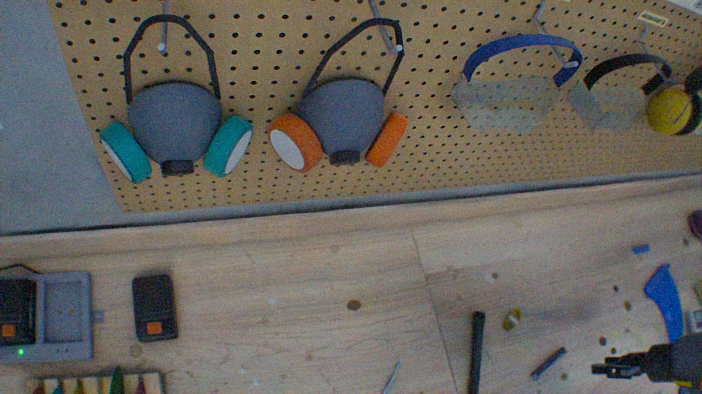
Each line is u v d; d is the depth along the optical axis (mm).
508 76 599
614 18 522
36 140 522
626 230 1199
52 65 426
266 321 833
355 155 529
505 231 1080
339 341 849
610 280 1090
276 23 437
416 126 666
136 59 429
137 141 453
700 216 1274
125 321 761
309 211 907
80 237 728
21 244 697
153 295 741
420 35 496
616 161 981
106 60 417
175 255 851
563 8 493
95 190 663
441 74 568
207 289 835
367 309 896
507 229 1085
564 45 470
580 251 1111
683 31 567
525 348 934
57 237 714
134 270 813
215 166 479
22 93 445
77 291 748
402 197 946
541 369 901
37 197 636
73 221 729
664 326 1061
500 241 1061
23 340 646
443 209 978
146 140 441
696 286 1147
